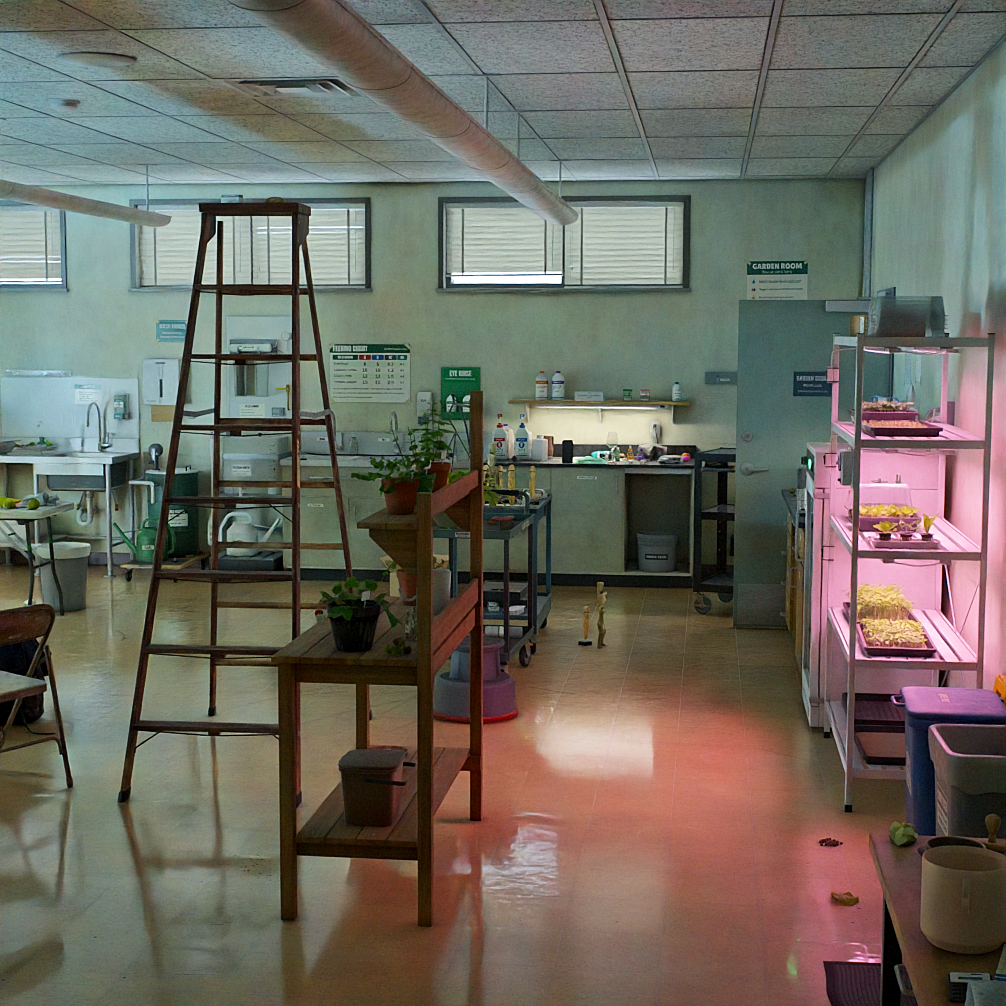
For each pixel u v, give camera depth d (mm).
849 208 12158
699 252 12326
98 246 12890
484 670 7932
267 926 5177
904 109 8390
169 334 12891
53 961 4885
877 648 6402
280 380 12801
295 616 6641
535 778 6903
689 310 12379
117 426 13019
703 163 11094
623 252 12455
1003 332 6323
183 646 6682
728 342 12368
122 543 12788
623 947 5009
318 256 12737
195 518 12702
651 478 12519
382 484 5238
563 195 12405
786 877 5657
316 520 12242
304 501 12239
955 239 7605
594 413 12548
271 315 12777
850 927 5183
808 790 6734
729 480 12475
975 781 5067
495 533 8375
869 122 8886
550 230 12510
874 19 5985
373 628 5223
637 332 12444
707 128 9192
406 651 5167
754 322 10206
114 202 12837
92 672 9021
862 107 8321
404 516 5227
